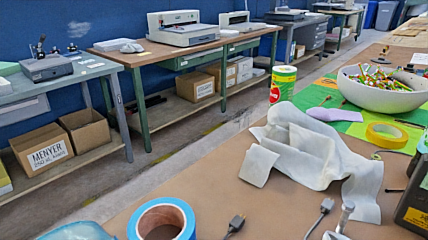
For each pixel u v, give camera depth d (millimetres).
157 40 2266
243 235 430
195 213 474
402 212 420
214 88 2653
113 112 2364
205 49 2235
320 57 4537
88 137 1764
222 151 649
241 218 446
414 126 726
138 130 2063
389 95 738
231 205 489
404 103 738
